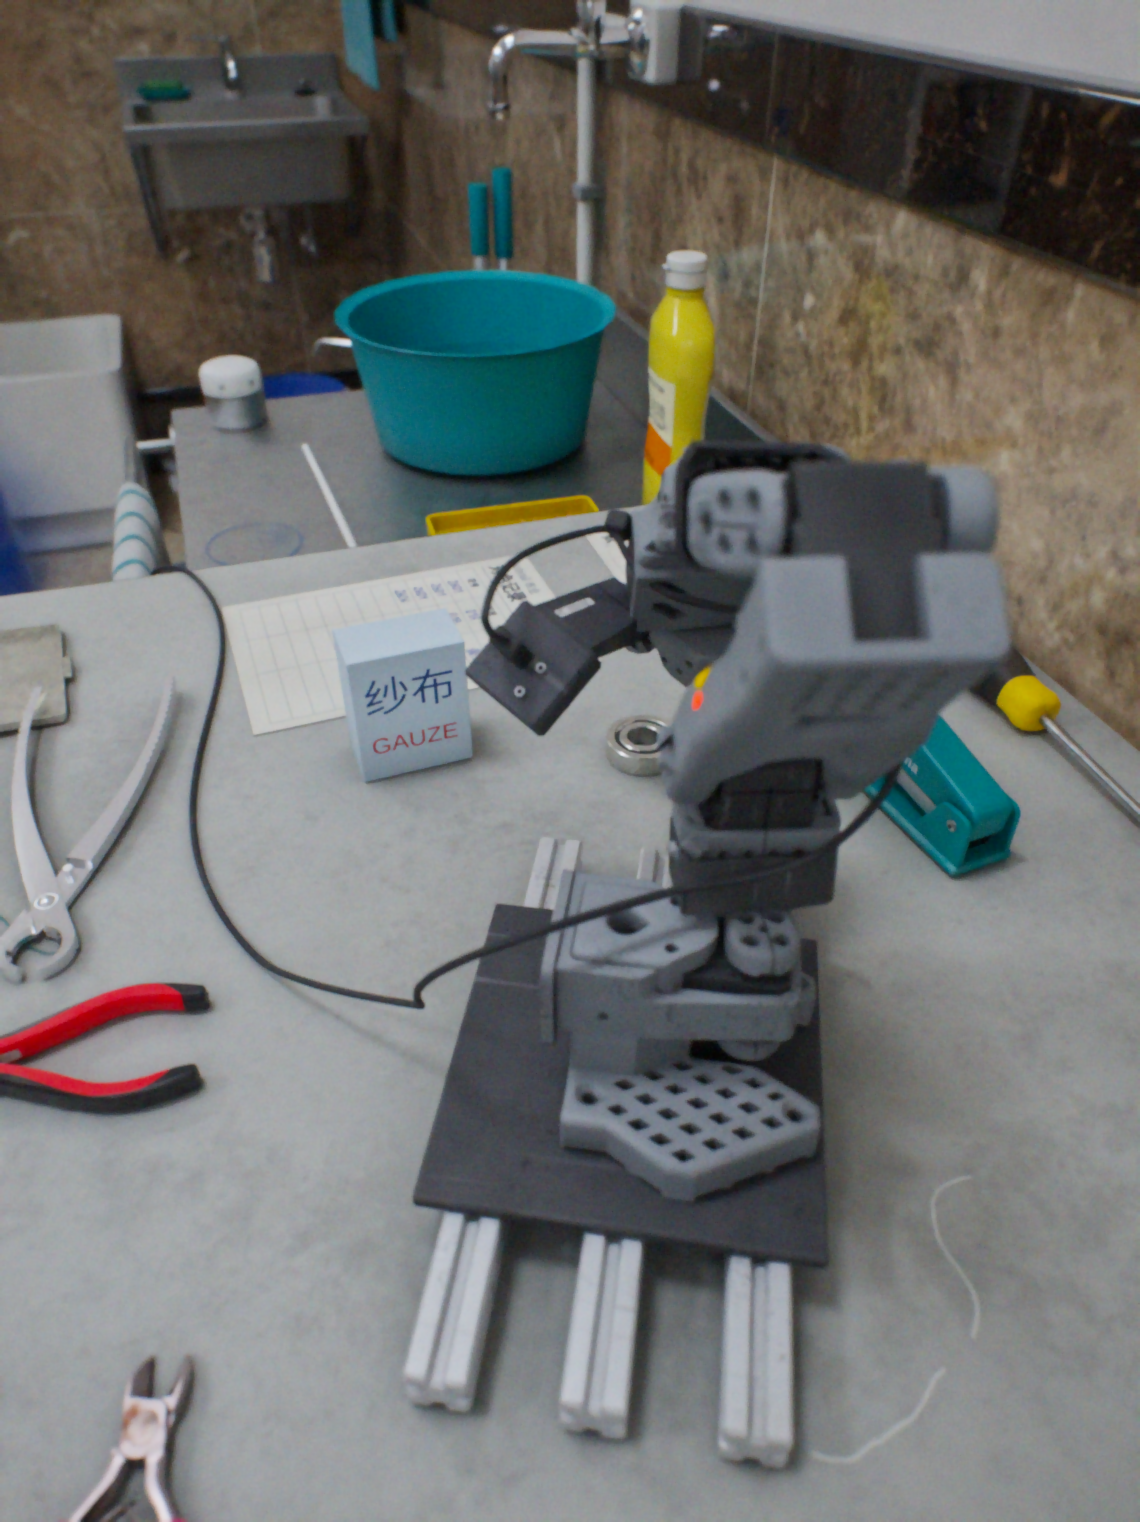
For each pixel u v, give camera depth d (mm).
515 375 974
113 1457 316
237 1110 414
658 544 379
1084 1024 445
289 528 971
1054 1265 367
